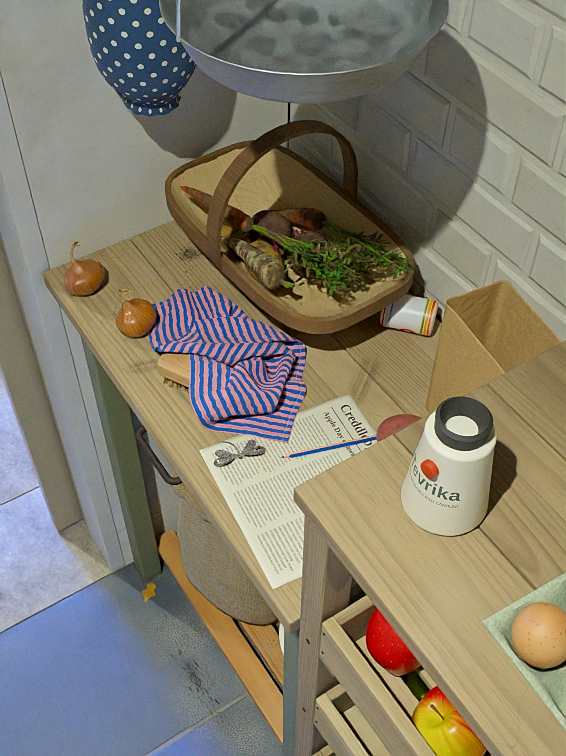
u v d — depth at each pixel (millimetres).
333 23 893
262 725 1786
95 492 1770
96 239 1358
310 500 761
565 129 938
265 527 1057
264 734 1775
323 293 1278
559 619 629
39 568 2006
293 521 1062
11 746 1758
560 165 962
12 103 1139
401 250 1222
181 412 1167
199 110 1309
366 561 724
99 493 1779
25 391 1705
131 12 1009
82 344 1457
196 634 1908
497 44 964
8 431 2251
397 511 755
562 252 1016
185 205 1320
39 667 1860
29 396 1720
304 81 737
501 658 673
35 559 2021
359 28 883
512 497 764
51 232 1303
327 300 1263
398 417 1099
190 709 1806
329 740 1057
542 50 919
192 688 1834
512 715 646
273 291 1269
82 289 1280
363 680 851
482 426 679
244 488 1091
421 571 719
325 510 755
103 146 1257
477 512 727
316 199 1333
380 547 733
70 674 1851
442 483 696
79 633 1908
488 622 655
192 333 1233
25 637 1902
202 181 1350
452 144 1099
